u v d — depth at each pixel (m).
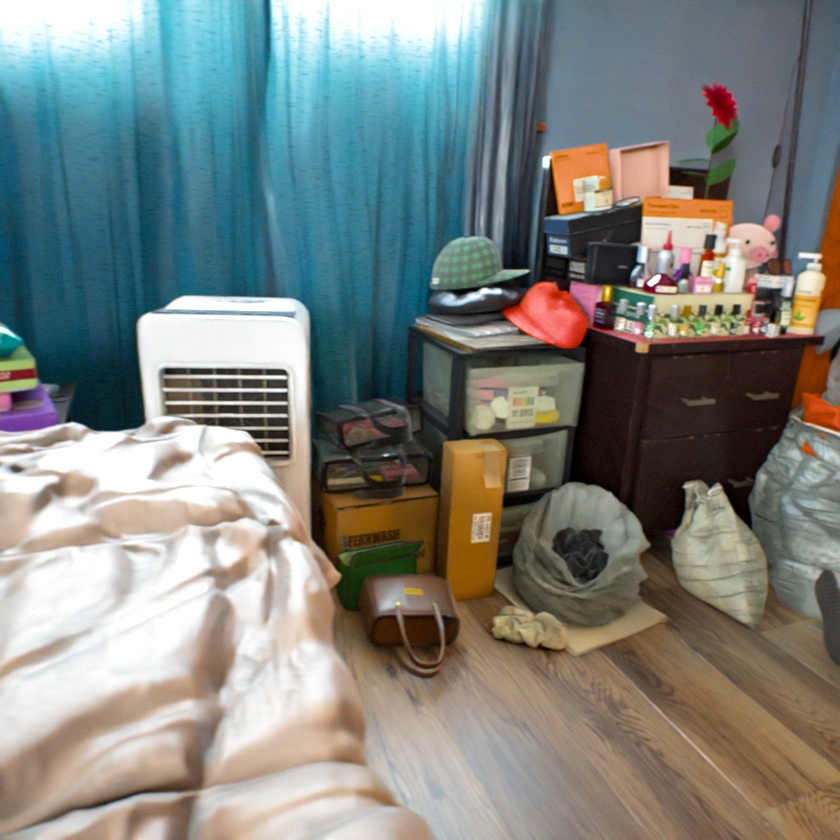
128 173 1.532
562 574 1.523
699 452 1.787
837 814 1.092
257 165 1.641
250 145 1.619
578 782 1.131
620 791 1.117
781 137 2.294
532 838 1.027
